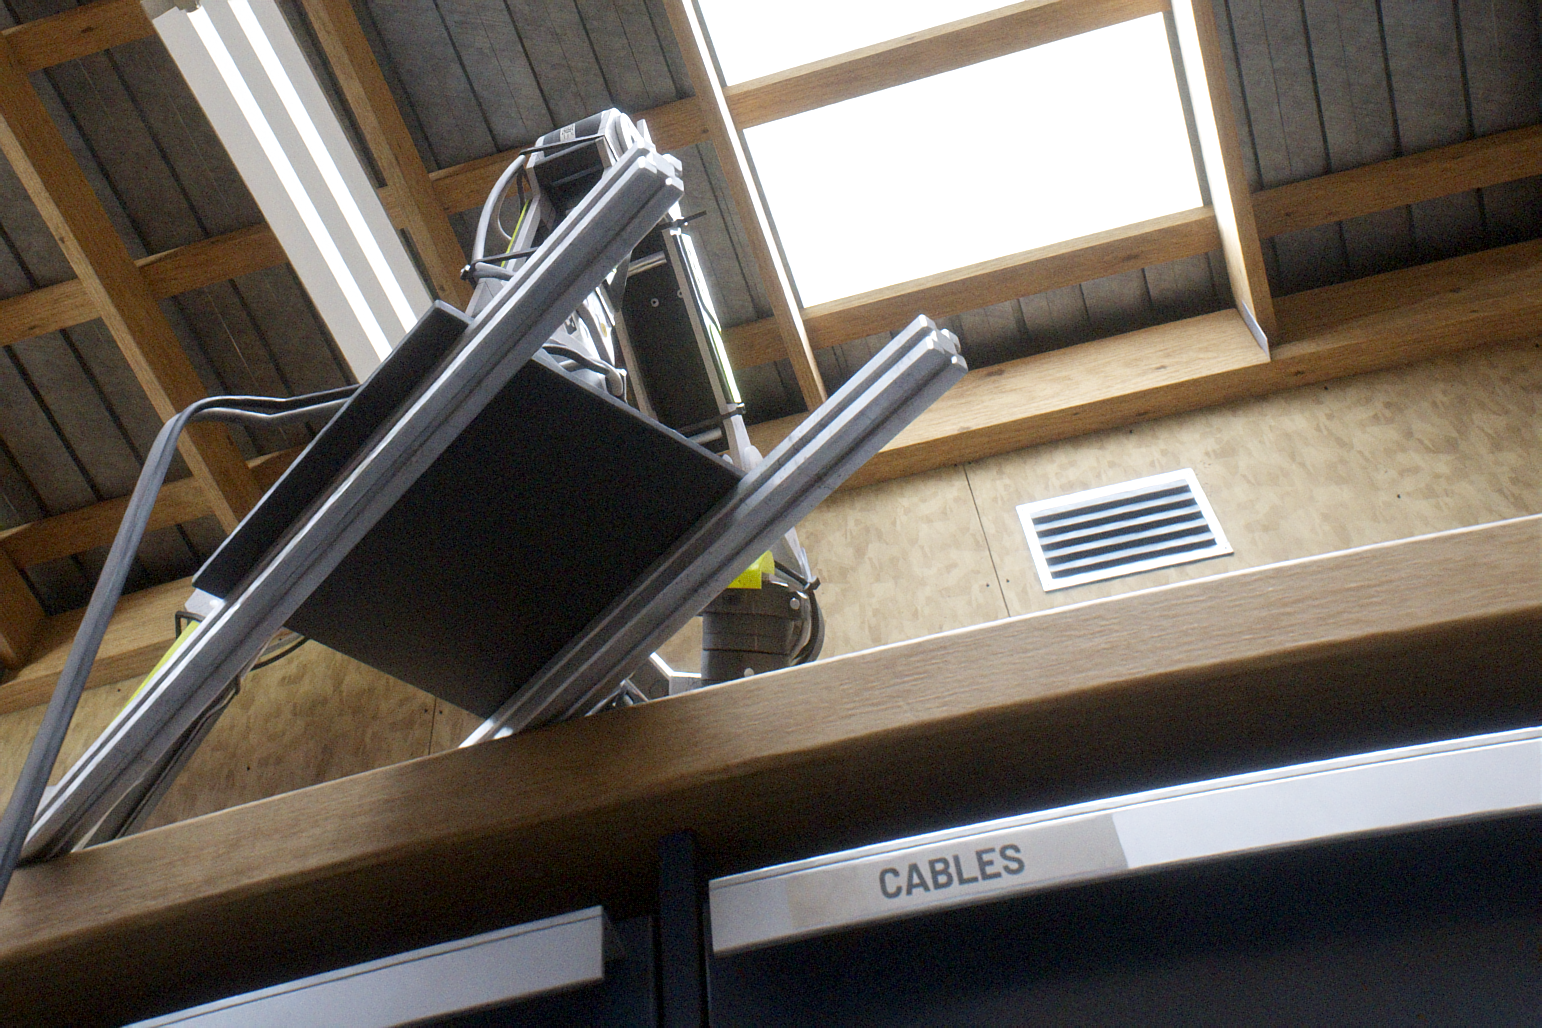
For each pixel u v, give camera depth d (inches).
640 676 40.32
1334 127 117.72
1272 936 19.41
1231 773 22.53
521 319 20.12
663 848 22.94
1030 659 22.43
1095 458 117.79
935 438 120.15
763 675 23.67
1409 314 116.71
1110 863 19.60
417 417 20.98
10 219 122.70
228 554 23.38
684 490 22.91
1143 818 19.95
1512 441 108.30
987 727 22.01
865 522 119.59
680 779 22.66
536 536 23.35
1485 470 106.98
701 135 116.89
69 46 114.09
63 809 25.04
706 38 115.03
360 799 24.27
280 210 97.45
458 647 24.58
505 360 20.51
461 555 23.52
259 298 125.92
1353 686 21.57
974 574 112.27
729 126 112.27
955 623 109.30
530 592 23.98
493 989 20.89
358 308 101.17
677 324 39.44
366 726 119.15
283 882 23.57
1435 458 108.89
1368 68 115.50
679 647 115.32
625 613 23.75
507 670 24.89
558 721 24.38
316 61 116.24
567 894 23.85
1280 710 21.83
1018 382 123.01
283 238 97.98
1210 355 119.15
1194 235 120.24
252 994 22.07
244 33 91.73
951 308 123.64
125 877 24.63
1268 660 21.38
